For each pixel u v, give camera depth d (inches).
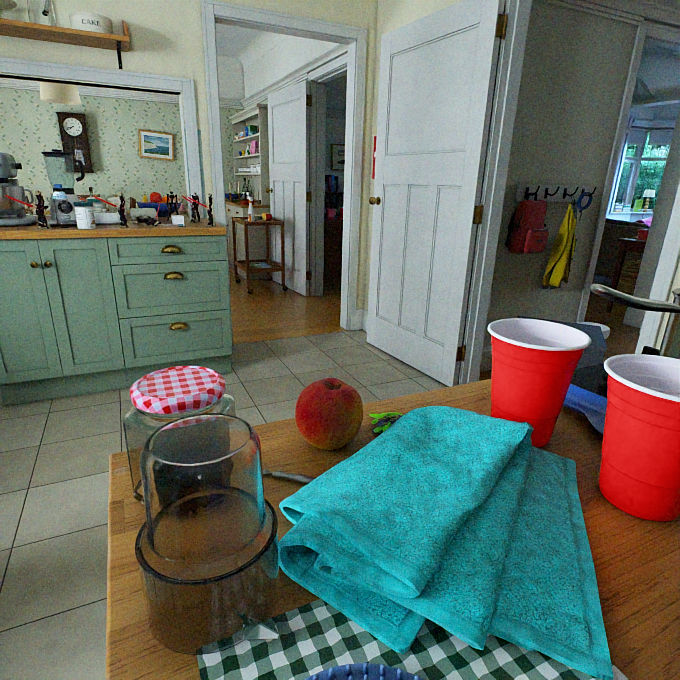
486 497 13.70
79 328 93.98
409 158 108.94
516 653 10.37
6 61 93.42
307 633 10.70
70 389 99.21
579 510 14.80
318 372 115.42
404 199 112.75
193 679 9.71
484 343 116.80
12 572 55.45
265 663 10.02
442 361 109.29
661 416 13.23
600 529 14.27
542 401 17.52
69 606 51.27
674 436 13.28
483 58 86.70
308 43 163.68
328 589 11.66
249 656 10.16
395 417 20.00
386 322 127.14
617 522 14.59
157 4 101.46
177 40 105.06
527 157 104.05
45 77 97.27
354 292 144.96
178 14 103.63
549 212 112.18
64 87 168.72
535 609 11.05
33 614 50.25
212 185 117.87
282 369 116.67
